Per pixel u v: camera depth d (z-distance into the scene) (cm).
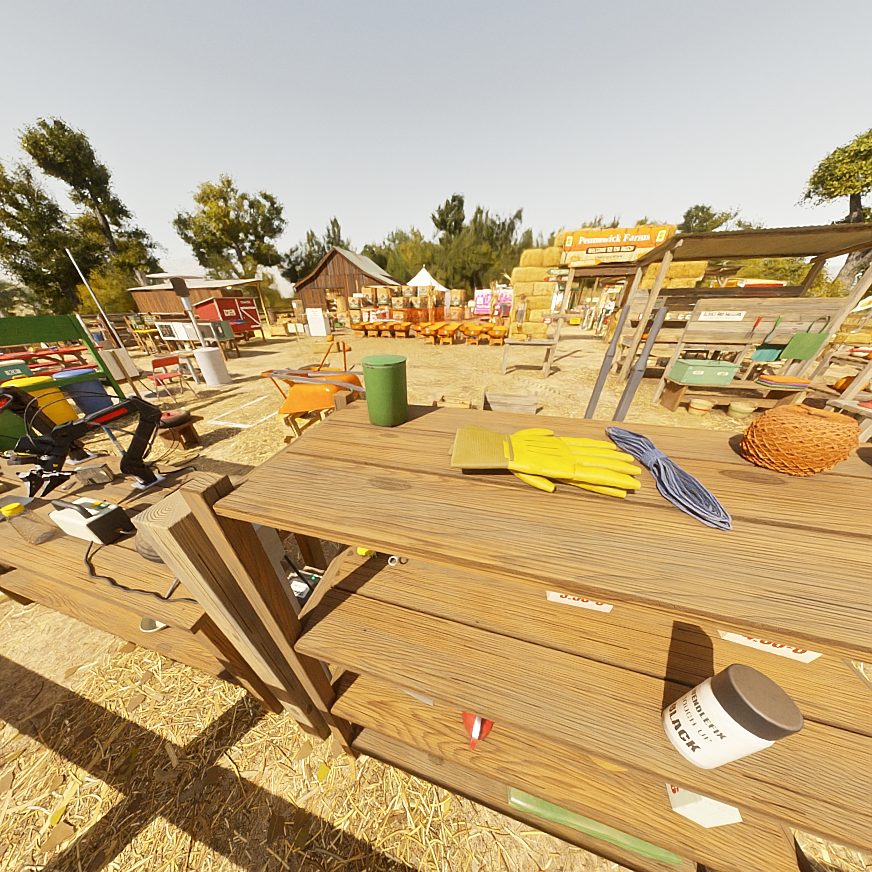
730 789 36.0
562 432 47.8
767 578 22.8
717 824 52.2
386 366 44.5
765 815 34.4
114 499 111.1
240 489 34.5
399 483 35.2
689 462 38.7
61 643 136.0
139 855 83.5
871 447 41.8
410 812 89.7
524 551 25.5
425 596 59.8
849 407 208.0
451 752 64.2
